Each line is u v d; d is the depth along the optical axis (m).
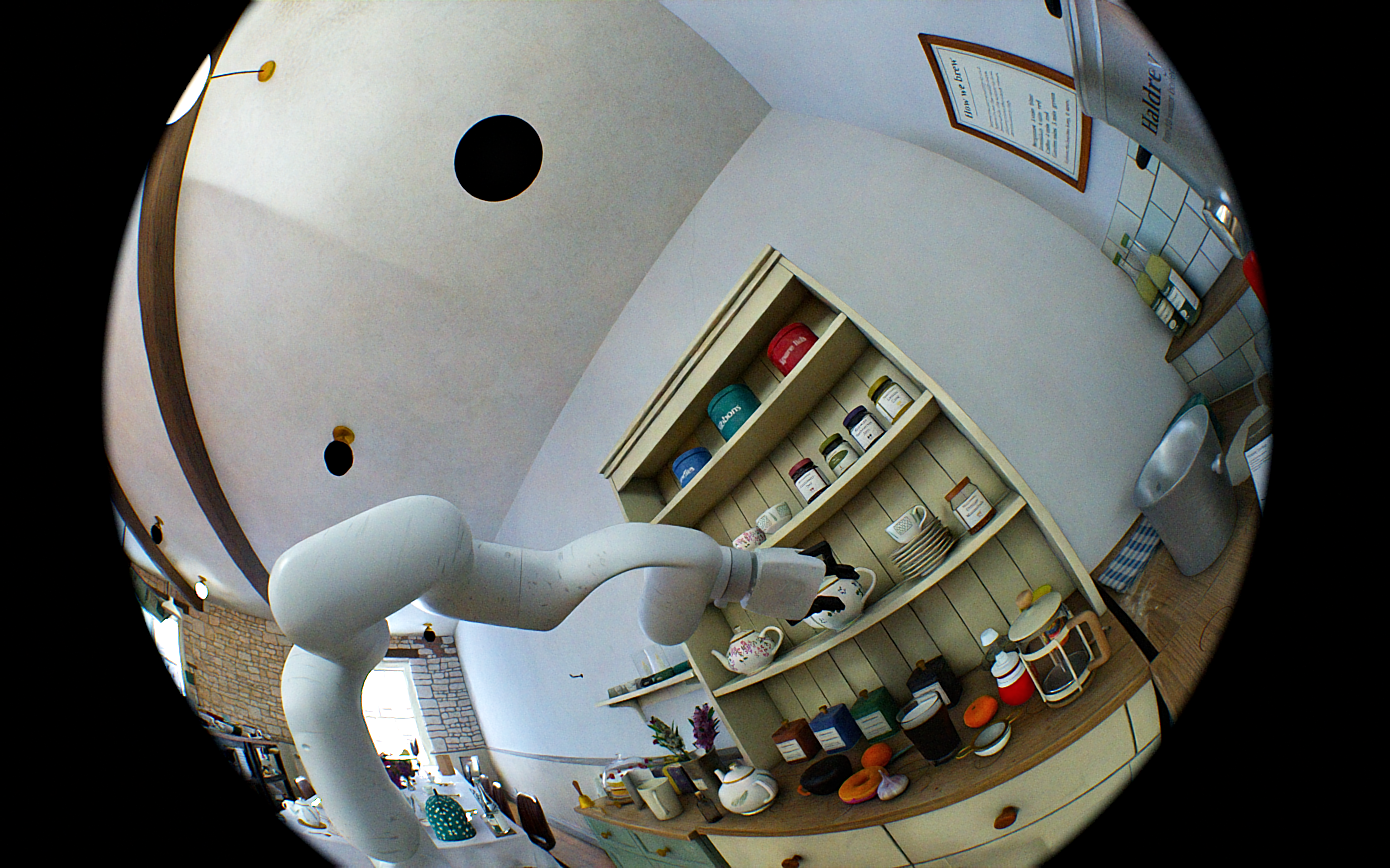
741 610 1.034
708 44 1.045
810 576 0.431
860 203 1.010
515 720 2.249
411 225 1.069
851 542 0.852
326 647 0.108
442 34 0.600
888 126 0.886
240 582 1.305
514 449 2.215
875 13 0.424
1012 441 0.617
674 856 0.413
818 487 0.781
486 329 1.577
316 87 0.421
